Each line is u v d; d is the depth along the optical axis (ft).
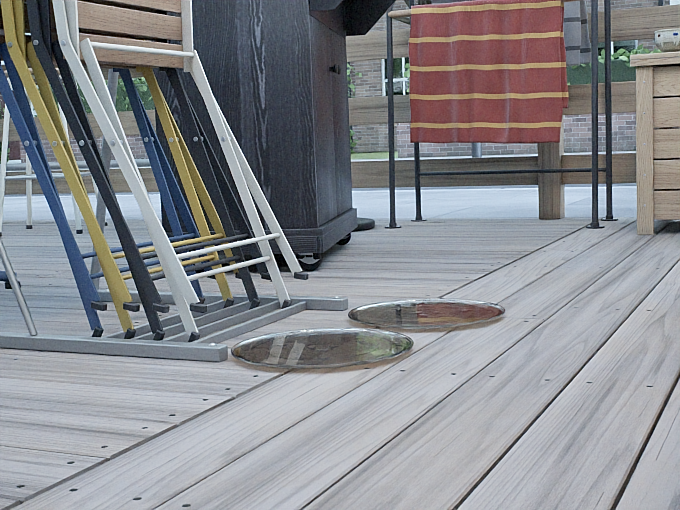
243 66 8.941
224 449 3.967
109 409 4.647
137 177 5.873
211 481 3.599
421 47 12.764
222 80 8.983
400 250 10.582
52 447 4.085
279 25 8.853
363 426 4.205
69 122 6.017
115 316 7.195
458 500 3.327
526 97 12.289
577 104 13.259
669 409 4.270
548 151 13.384
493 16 12.376
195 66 7.041
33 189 17.274
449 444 3.911
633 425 4.062
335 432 4.135
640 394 4.526
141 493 3.504
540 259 9.375
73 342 5.950
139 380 5.193
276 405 4.594
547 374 4.963
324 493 3.428
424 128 12.907
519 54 12.318
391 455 3.806
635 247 10.002
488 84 12.503
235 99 8.987
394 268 9.162
